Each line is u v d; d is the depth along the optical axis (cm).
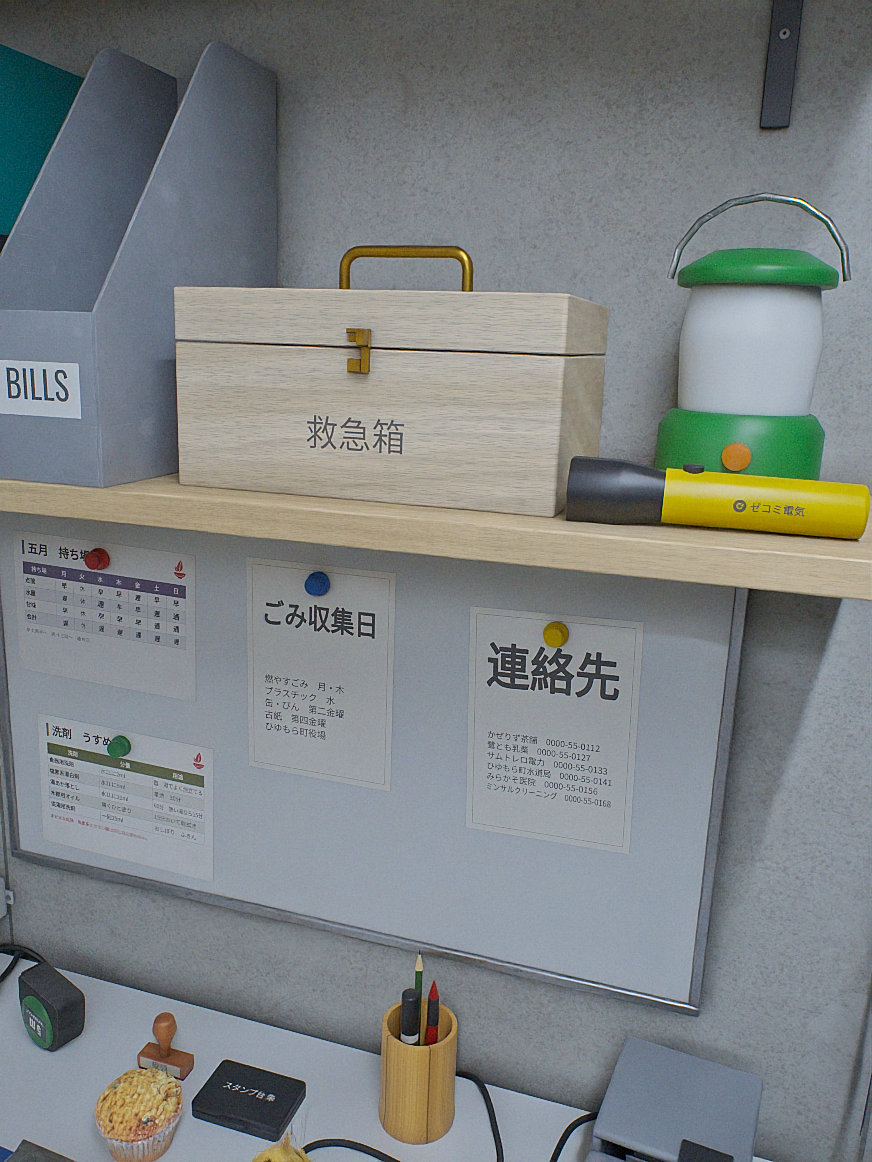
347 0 76.6
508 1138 87.5
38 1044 95.8
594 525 56.1
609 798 83.2
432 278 79.4
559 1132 88.4
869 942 80.1
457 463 59.1
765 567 50.9
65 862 104.4
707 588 76.7
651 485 55.1
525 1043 92.9
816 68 67.6
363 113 78.2
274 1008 101.7
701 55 69.7
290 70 79.3
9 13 86.0
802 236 70.2
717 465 62.1
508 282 77.5
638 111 71.8
